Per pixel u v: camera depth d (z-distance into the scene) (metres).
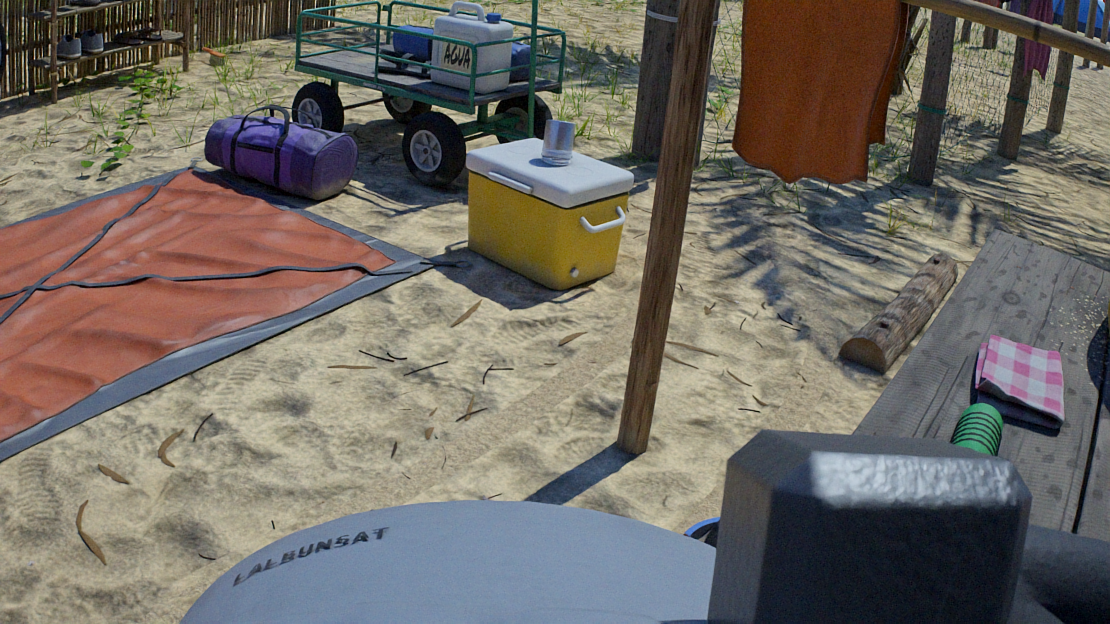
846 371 2.324
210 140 3.084
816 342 2.448
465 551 0.076
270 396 1.958
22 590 1.301
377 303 2.402
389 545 0.077
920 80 6.732
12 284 2.225
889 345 2.352
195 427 1.815
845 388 2.246
